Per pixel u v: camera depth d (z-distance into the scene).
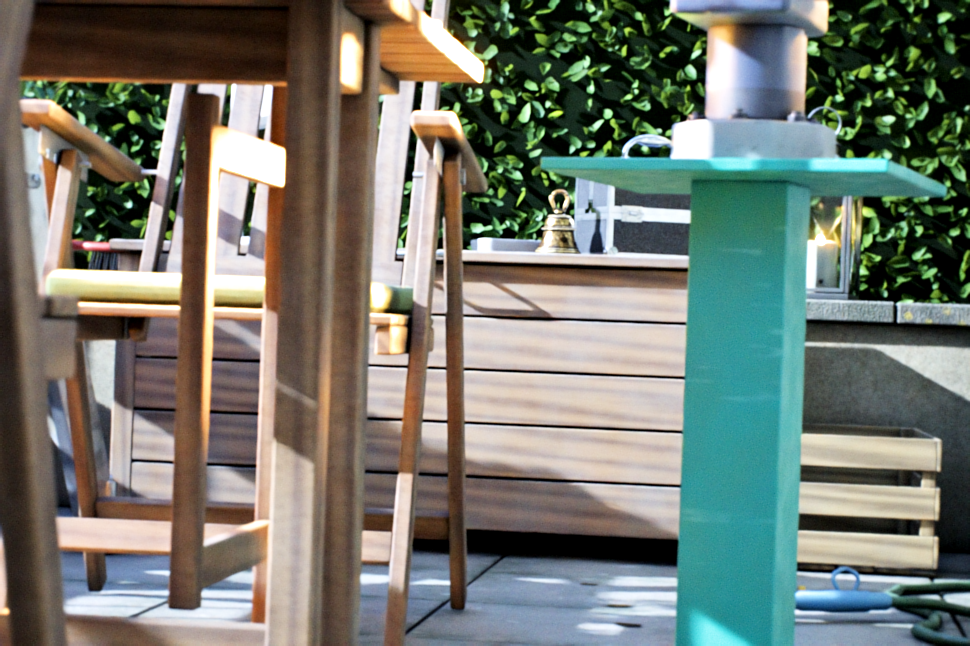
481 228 4.859
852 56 4.797
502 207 4.906
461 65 2.304
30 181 3.590
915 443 3.860
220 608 3.126
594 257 3.887
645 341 3.893
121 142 5.037
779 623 2.166
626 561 3.956
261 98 3.300
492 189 4.878
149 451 4.024
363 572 3.632
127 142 5.035
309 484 1.804
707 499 2.166
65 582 3.363
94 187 5.045
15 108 1.090
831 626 3.177
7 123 1.002
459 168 2.866
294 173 1.808
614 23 4.874
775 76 2.159
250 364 3.998
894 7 4.784
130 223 5.032
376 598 3.301
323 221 1.805
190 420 1.955
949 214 4.763
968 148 4.758
